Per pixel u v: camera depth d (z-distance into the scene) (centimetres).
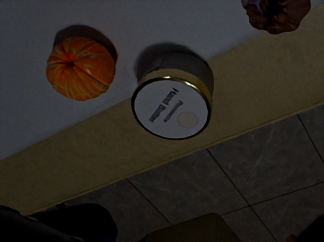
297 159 139.5
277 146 136.0
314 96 40.7
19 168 46.9
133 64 38.4
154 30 36.3
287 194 150.0
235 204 153.6
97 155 45.6
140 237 166.1
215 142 45.2
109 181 49.2
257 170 142.8
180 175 144.5
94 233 9.7
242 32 36.3
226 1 34.6
